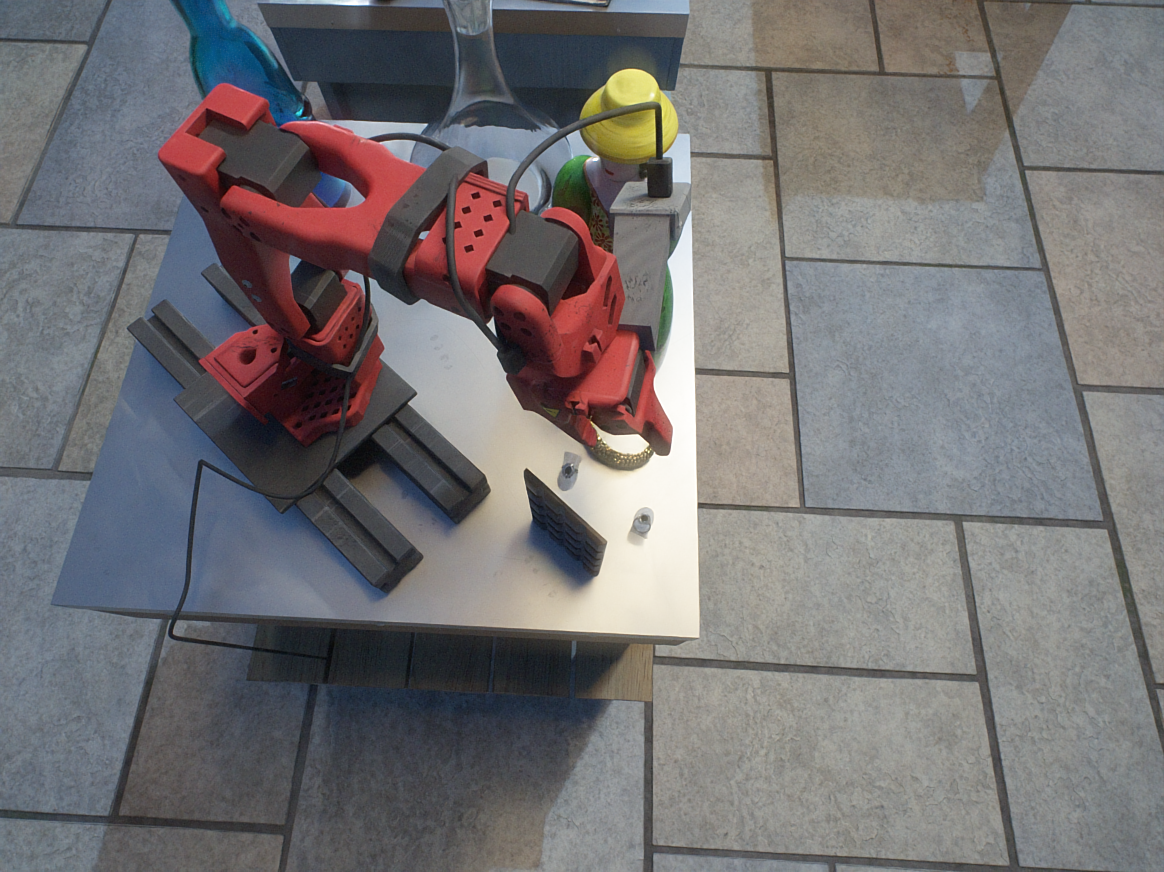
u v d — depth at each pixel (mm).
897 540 1189
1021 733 1076
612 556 516
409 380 570
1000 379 1306
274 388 455
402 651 832
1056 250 1417
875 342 1336
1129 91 1583
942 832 1025
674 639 519
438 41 792
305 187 304
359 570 472
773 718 1083
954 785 1048
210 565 513
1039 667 1113
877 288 1382
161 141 1521
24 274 1390
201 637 1127
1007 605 1149
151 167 1493
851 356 1324
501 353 278
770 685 1102
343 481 495
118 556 515
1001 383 1303
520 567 513
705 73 1602
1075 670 1111
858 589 1158
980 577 1167
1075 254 1414
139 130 1533
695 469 542
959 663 1114
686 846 1018
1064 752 1066
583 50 797
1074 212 1454
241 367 442
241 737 1071
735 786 1047
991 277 1392
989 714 1090
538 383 324
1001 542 1189
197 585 507
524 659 829
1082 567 1174
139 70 1602
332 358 430
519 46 795
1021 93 1580
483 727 1077
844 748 1067
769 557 1178
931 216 1449
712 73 1603
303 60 822
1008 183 1483
